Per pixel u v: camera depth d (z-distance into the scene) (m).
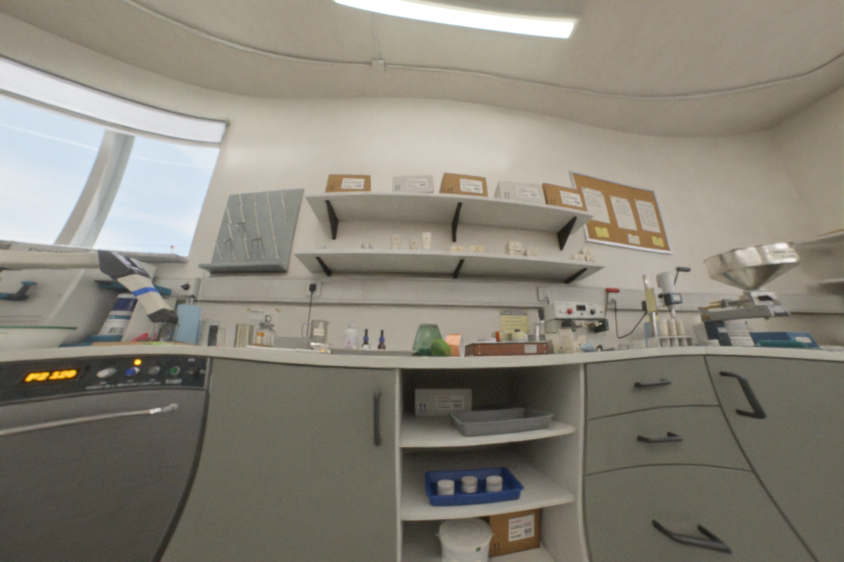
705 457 0.723
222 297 1.375
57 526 0.634
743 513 0.698
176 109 1.629
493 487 0.785
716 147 2.124
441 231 1.627
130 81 1.700
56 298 1.082
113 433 0.673
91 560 0.623
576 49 1.513
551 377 0.957
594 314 1.263
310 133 1.740
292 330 1.418
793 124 2.117
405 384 1.365
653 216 1.851
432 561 0.778
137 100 1.611
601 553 0.634
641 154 2.031
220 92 1.768
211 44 1.548
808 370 0.825
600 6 1.375
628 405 0.740
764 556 0.680
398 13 1.309
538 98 1.844
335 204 1.404
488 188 1.734
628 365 0.771
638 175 1.961
